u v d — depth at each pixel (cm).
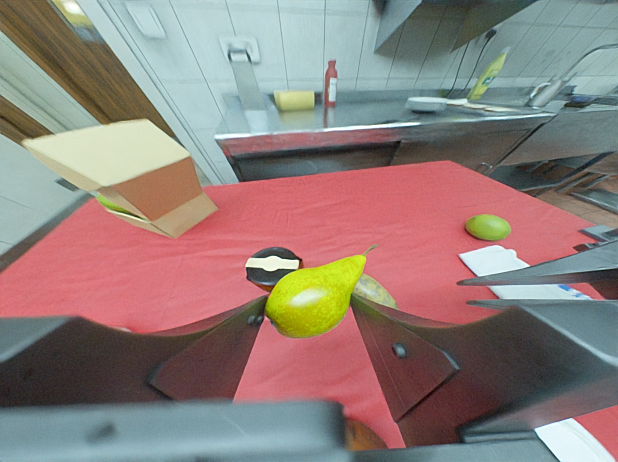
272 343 21.4
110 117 189.8
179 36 67.7
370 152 70.8
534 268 9.4
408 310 24.3
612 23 99.1
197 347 5.0
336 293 10.7
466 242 33.8
